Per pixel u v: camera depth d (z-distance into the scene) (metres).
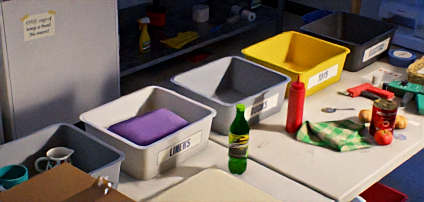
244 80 2.580
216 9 5.111
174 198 1.917
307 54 2.819
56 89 3.492
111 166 1.877
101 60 3.653
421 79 2.644
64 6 3.357
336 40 2.774
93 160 2.022
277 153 2.211
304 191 2.022
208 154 2.193
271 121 2.406
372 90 2.613
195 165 2.131
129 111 2.274
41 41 3.325
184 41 4.513
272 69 2.561
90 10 3.485
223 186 1.977
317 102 2.552
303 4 5.584
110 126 2.134
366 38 3.050
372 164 2.171
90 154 2.025
